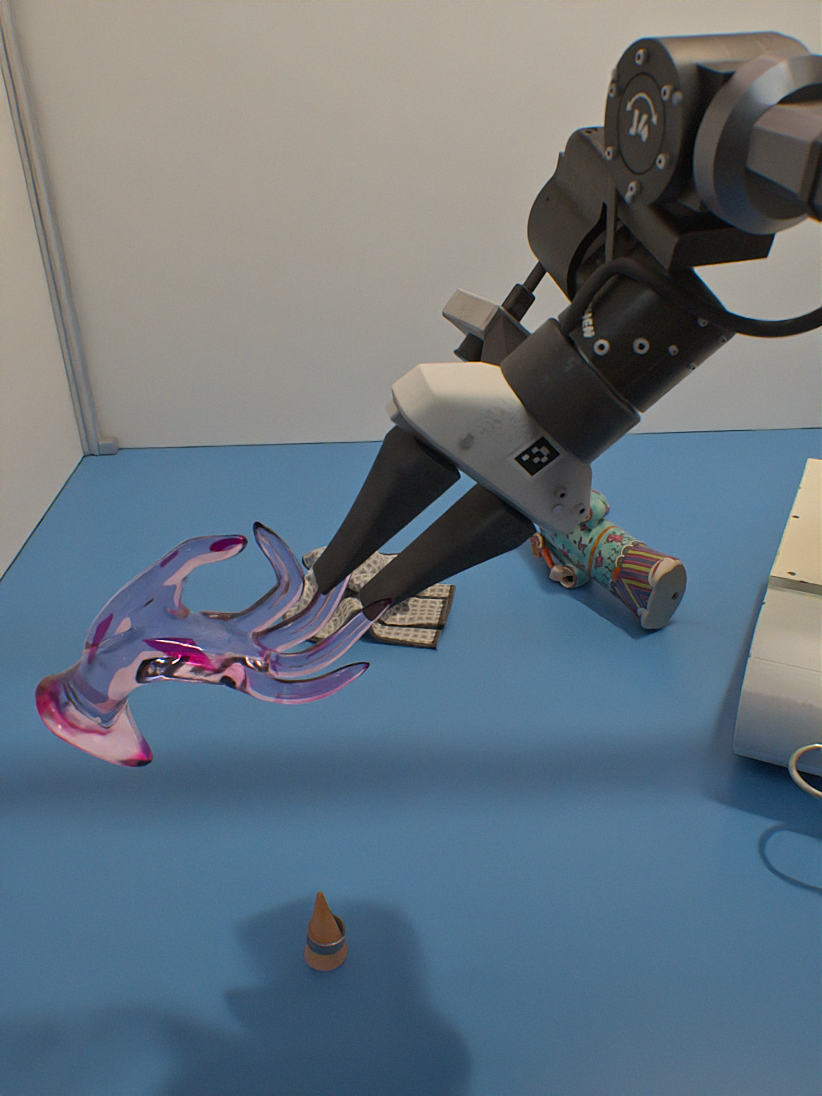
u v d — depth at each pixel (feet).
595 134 1.374
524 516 1.544
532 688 2.656
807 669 2.138
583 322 1.316
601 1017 1.808
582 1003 1.834
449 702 2.612
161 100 3.484
